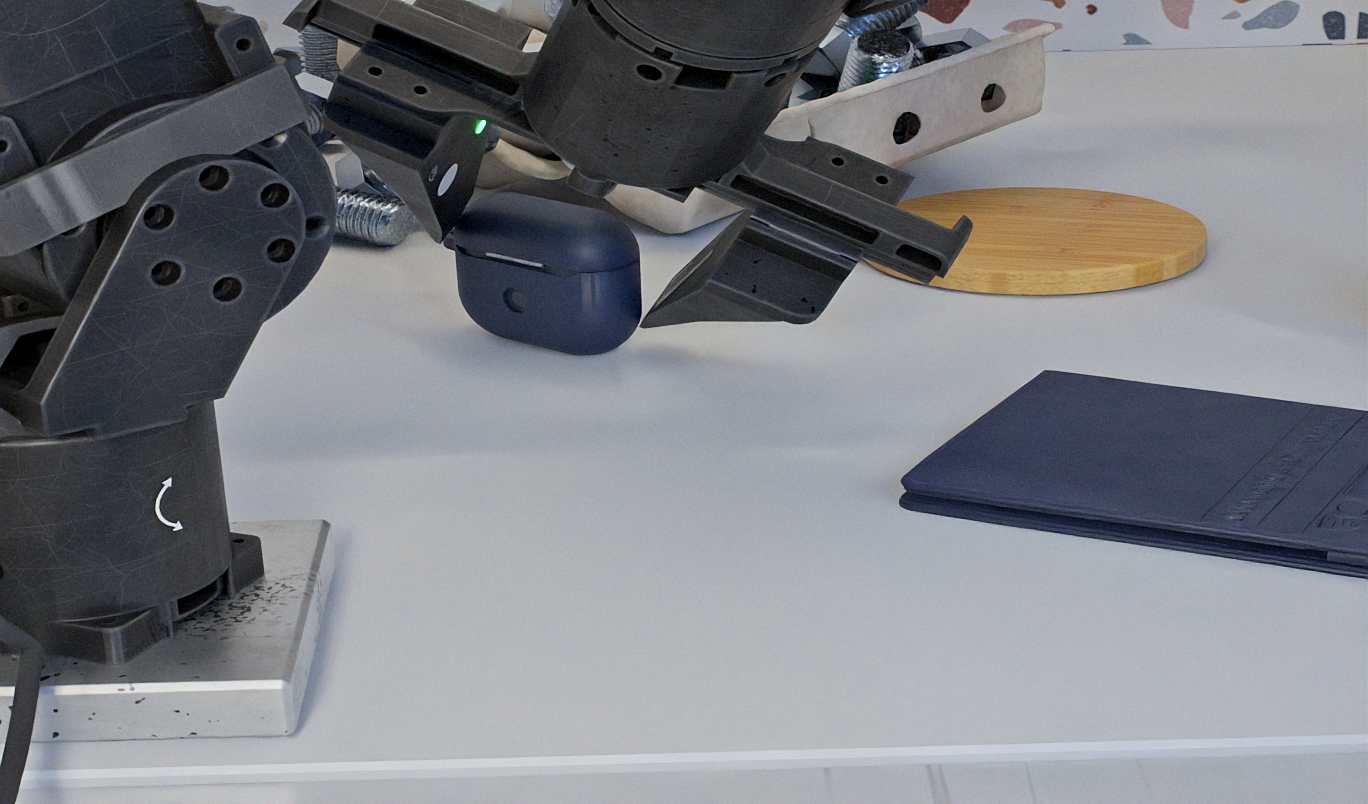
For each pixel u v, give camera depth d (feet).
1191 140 3.252
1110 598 1.989
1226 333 2.561
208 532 1.853
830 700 1.840
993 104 3.153
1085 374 2.381
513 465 2.273
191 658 1.818
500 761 1.769
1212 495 2.106
